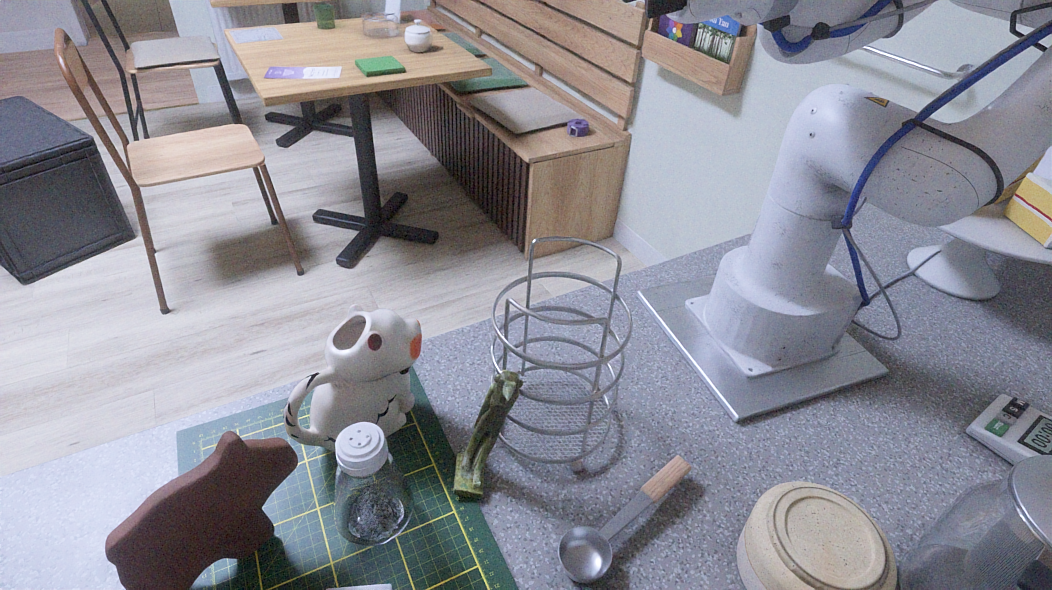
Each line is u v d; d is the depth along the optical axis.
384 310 0.488
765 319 0.587
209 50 2.549
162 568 0.376
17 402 1.595
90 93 3.303
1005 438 0.550
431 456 0.514
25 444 1.494
